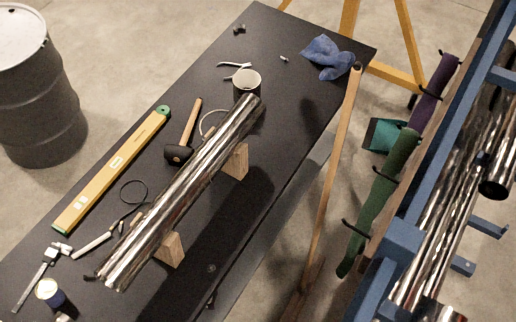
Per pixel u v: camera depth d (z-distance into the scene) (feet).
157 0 11.568
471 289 7.673
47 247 5.139
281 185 5.623
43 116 7.919
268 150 5.902
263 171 5.728
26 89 7.370
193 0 11.590
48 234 5.224
